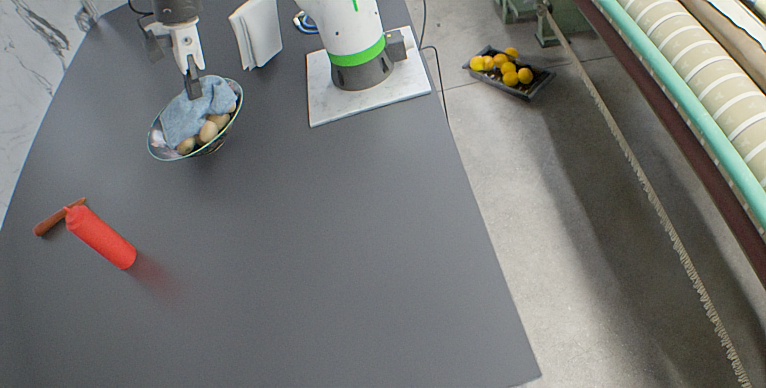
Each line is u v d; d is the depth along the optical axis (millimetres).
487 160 1961
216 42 1110
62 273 710
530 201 1851
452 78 2246
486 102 2152
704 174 1256
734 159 875
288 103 955
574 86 2224
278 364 648
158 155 778
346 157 867
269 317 689
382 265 745
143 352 640
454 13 2575
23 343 620
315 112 922
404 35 1065
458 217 796
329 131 905
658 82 1131
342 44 855
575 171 1936
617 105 2158
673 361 1512
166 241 759
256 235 770
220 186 830
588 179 1915
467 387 644
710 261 1719
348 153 873
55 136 935
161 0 619
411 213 799
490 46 2287
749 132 885
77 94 1031
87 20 1244
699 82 983
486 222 1796
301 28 1104
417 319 697
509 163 1953
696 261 1718
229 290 711
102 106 989
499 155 1976
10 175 824
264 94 975
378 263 746
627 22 1119
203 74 1031
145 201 810
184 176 845
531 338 1554
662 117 1389
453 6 2619
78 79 1074
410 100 952
